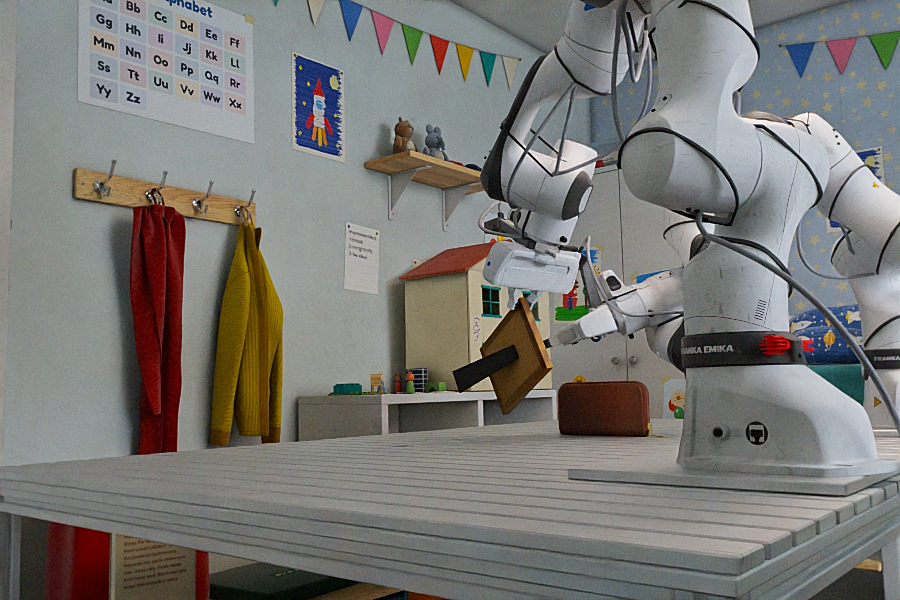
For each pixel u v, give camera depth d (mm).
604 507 670
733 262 862
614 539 532
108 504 954
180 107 2095
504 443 1443
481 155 3106
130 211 1966
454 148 2979
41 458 1758
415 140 2811
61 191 1839
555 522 603
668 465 881
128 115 1982
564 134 1251
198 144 2130
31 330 1763
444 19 2995
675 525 579
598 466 887
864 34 3067
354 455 1256
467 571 607
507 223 1554
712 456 846
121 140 1963
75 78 1886
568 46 1195
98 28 1939
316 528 703
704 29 908
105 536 1620
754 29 3336
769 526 566
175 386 1964
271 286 2148
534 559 558
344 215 2519
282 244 2320
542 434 1684
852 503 675
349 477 943
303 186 2399
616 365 3047
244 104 2254
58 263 1821
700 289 881
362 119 2616
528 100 1274
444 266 2524
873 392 1489
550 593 569
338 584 1858
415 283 2559
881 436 1396
